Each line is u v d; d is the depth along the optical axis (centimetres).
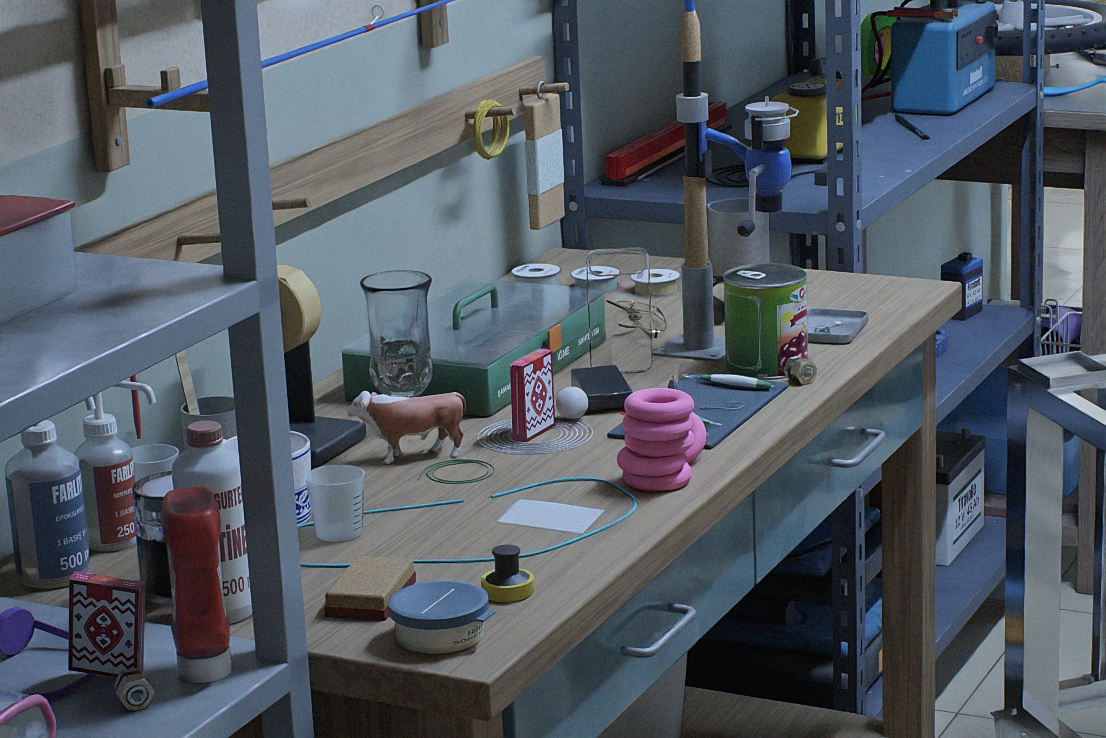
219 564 227.1
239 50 216.6
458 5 344.9
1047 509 376.7
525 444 293.9
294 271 290.2
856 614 376.3
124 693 224.0
